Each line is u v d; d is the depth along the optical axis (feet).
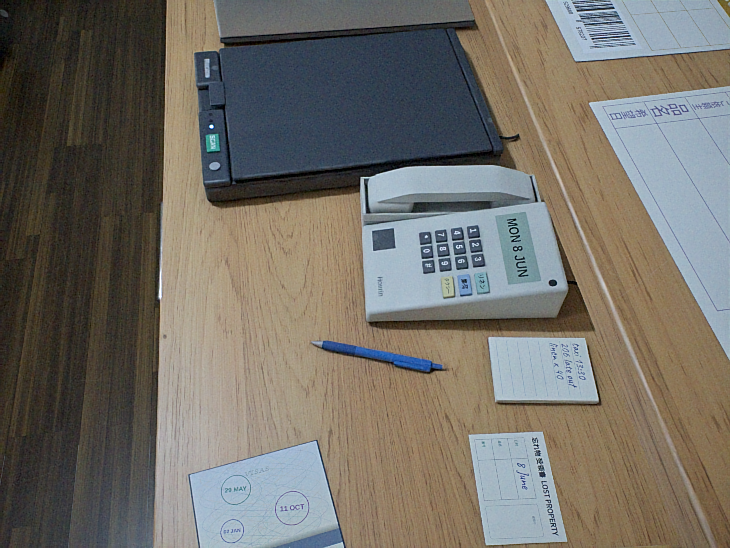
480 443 2.289
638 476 2.243
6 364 5.533
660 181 1.083
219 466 2.222
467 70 3.178
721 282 0.974
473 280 2.488
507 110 3.231
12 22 8.024
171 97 3.223
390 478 2.216
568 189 1.071
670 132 1.146
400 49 3.244
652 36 1.292
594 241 1.013
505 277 2.475
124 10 8.221
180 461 2.232
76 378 5.476
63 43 7.840
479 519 2.150
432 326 2.546
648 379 0.886
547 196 1.132
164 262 2.682
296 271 2.673
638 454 2.285
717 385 0.884
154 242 6.267
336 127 2.933
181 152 3.022
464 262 2.524
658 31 1.301
